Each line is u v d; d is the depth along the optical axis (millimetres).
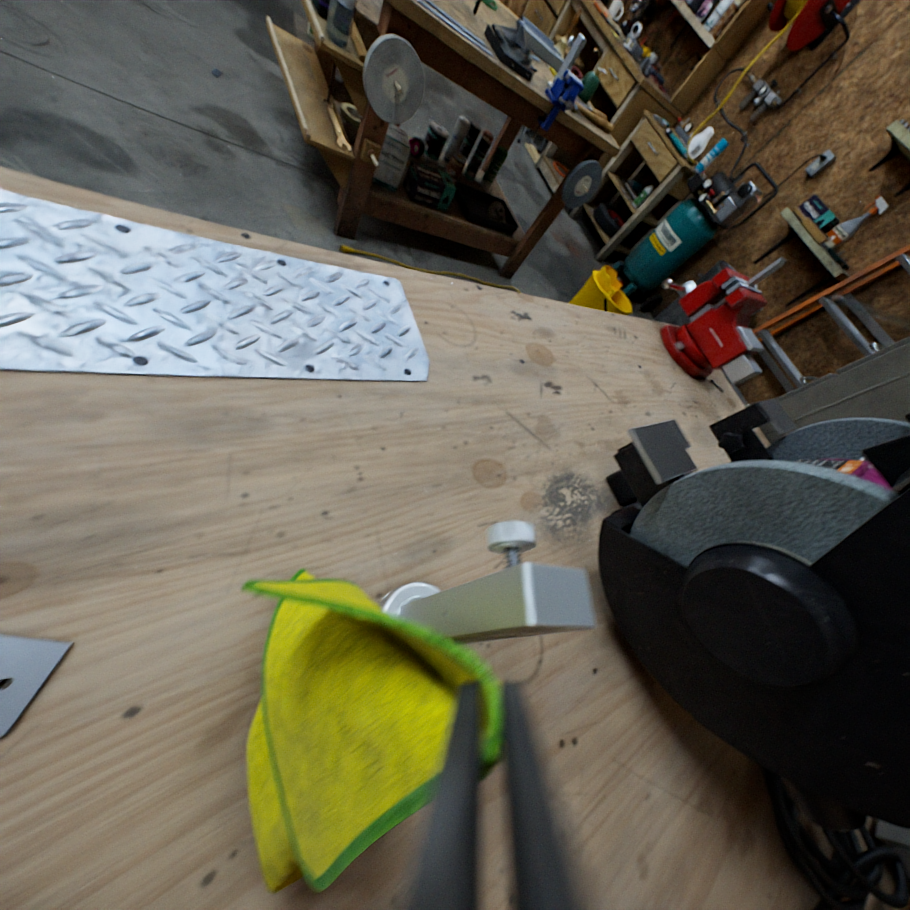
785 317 2475
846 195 2442
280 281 368
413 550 315
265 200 1613
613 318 748
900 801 236
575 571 173
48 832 175
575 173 1815
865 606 230
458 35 1247
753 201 2625
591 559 417
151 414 263
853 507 235
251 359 316
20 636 193
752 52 2750
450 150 2102
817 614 227
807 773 267
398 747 100
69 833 177
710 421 761
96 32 1551
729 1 2693
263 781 185
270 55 2107
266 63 2055
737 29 2689
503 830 259
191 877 187
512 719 64
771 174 2702
